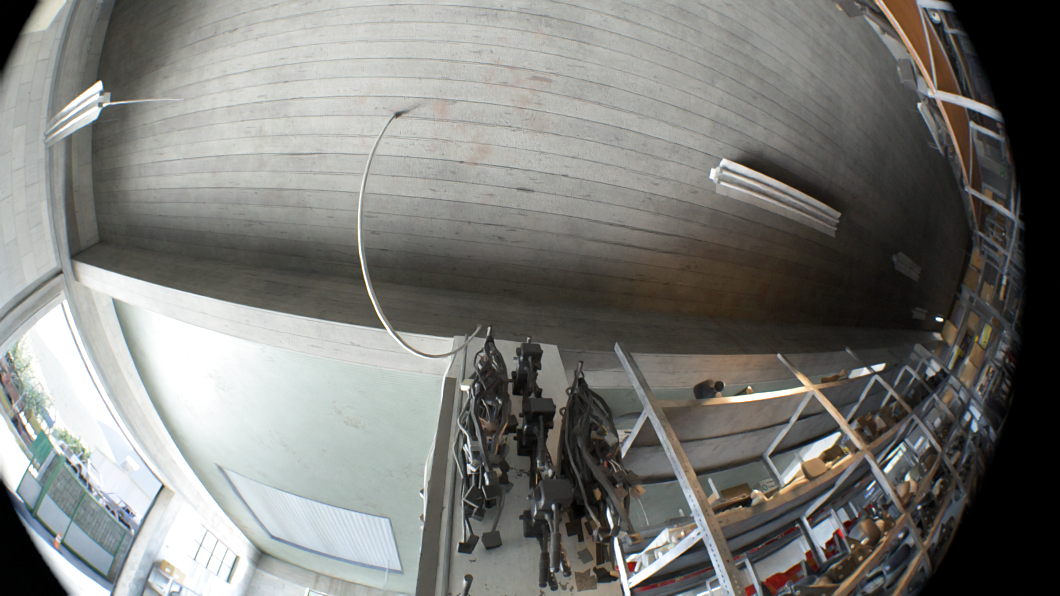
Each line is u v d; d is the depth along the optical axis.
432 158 1.699
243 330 1.543
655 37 1.407
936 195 1.524
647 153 1.687
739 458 1.410
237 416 2.469
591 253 1.924
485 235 1.875
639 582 0.859
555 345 1.575
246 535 3.913
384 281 1.978
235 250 1.871
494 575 0.575
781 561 4.215
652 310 2.088
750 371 1.728
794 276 2.011
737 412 1.218
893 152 1.463
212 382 2.316
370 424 2.419
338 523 3.307
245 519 3.536
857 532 0.414
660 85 1.524
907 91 1.091
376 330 1.534
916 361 1.381
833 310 2.176
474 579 0.559
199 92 1.407
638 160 1.704
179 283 1.507
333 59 1.445
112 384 1.875
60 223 1.105
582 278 1.987
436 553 0.610
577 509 0.727
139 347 2.212
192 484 2.991
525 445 0.909
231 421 2.508
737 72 1.444
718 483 3.075
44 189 0.785
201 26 1.196
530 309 1.919
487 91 1.562
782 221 1.830
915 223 1.748
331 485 2.812
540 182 1.759
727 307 2.100
